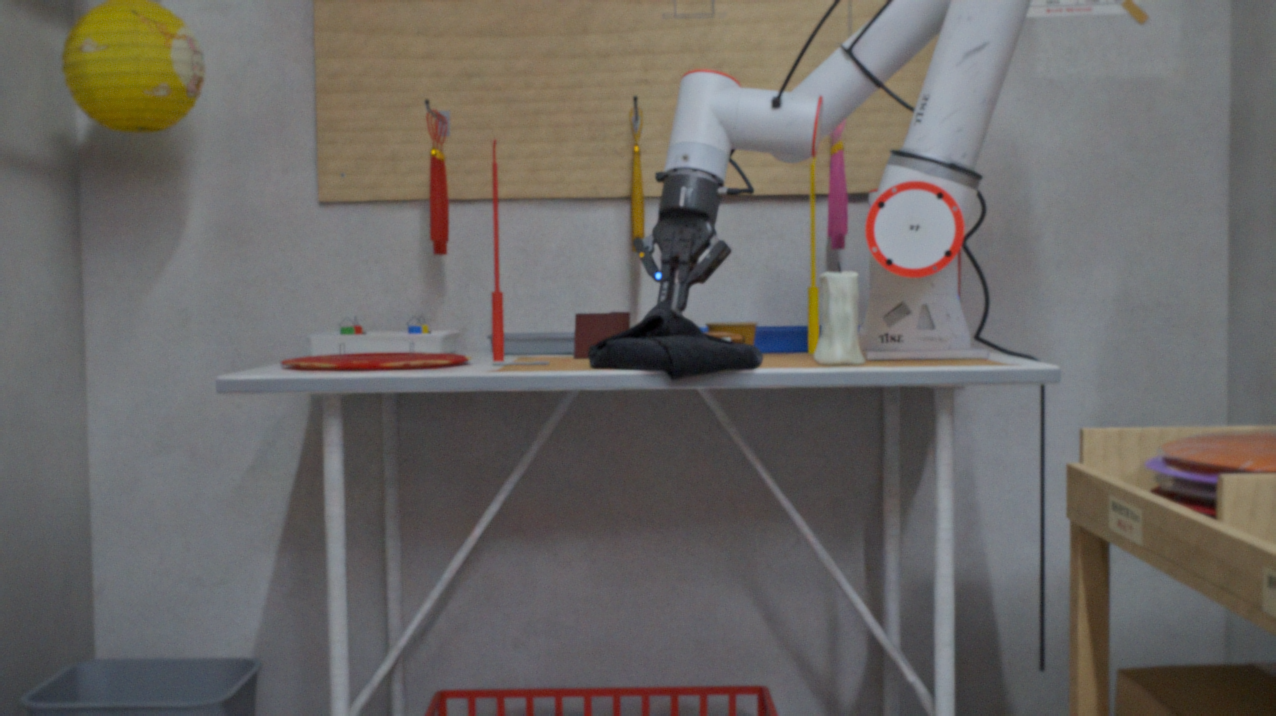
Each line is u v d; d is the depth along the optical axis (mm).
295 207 2243
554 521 2263
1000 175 2223
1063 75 2213
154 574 2278
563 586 2269
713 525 2259
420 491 2264
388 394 2154
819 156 2212
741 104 1797
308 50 2229
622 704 2277
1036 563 2254
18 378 2020
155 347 2258
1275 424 2060
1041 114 2216
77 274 2233
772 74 2206
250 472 2267
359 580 2273
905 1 1855
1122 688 1544
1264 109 2084
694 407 2250
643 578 2266
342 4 2211
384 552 2270
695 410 2250
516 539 2266
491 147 2219
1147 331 2232
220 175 2242
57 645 2141
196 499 2271
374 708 2284
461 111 2217
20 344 2028
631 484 2258
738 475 2254
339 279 2248
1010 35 1702
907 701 2270
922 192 1702
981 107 1708
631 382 1687
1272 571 1097
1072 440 2243
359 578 2273
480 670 2278
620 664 2274
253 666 2073
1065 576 2255
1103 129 2216
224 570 2276
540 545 2266
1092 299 2231
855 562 2259
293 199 2242
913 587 2260
